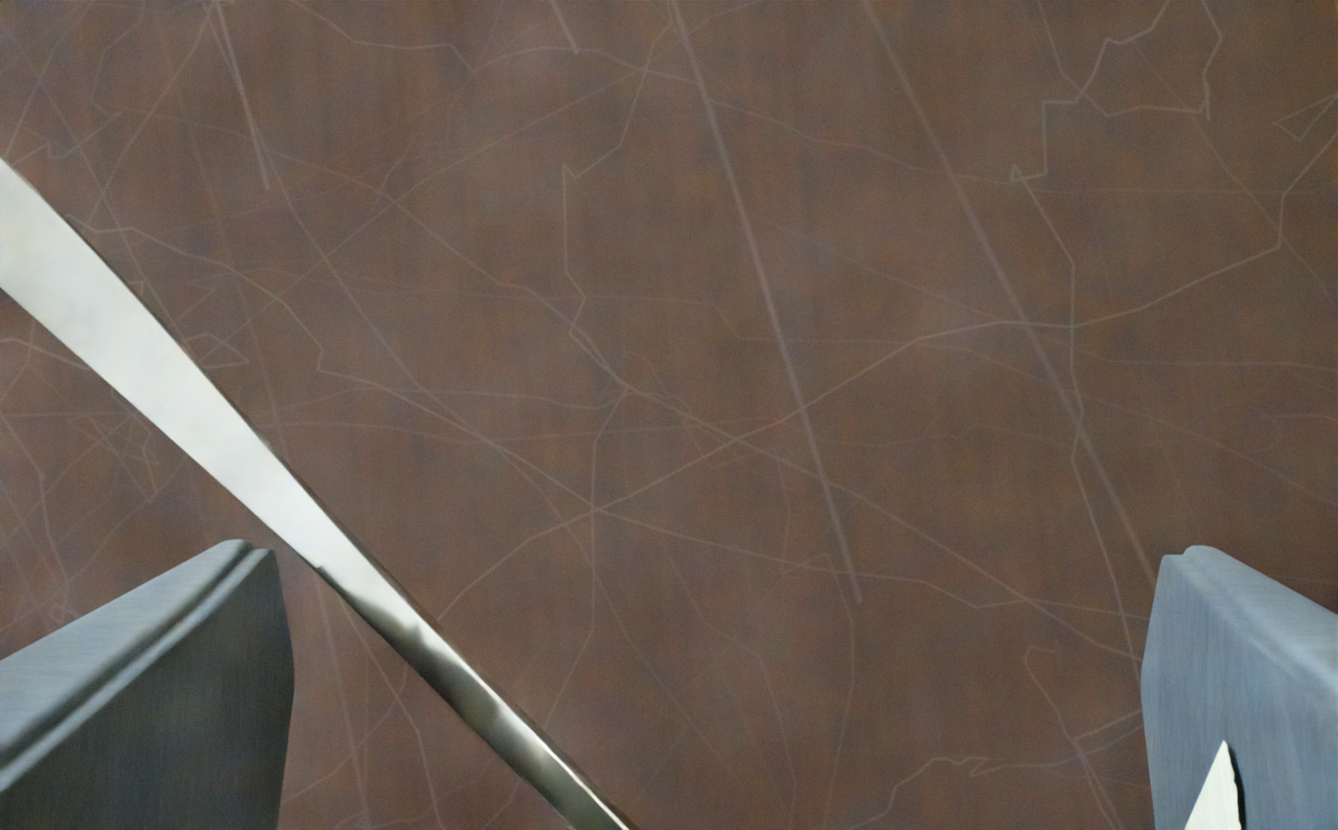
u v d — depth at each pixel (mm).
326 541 156
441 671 153
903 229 399
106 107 399
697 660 391
